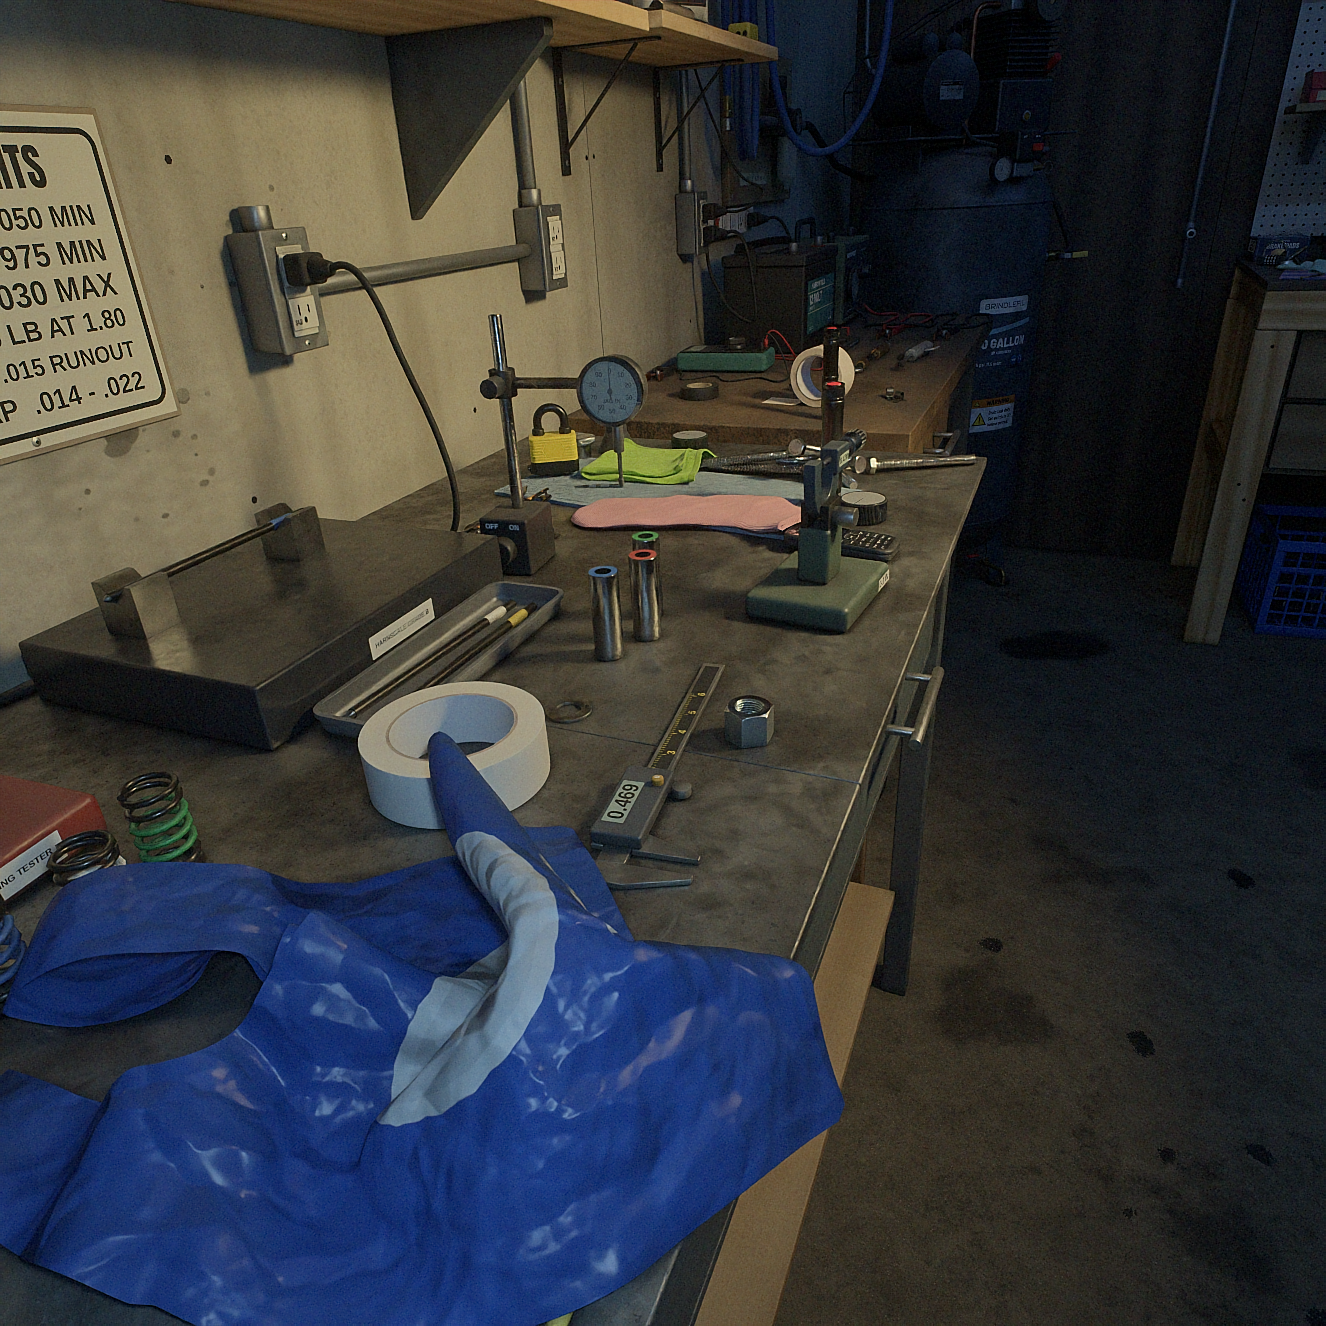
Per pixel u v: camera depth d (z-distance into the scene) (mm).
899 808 1391
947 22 2471
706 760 590
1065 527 3232
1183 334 2848
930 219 2396
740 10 1804
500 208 1260
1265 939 1627
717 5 1836
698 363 1758
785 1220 1011
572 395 1514
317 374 996
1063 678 2478
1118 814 1955
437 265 1116
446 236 1163
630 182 1599
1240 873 1778
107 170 750
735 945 447
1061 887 1768
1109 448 3068
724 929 457
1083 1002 1525
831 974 1317
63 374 740
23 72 687
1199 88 2578
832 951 1356
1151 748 2166
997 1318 1115
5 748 647
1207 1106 1348
